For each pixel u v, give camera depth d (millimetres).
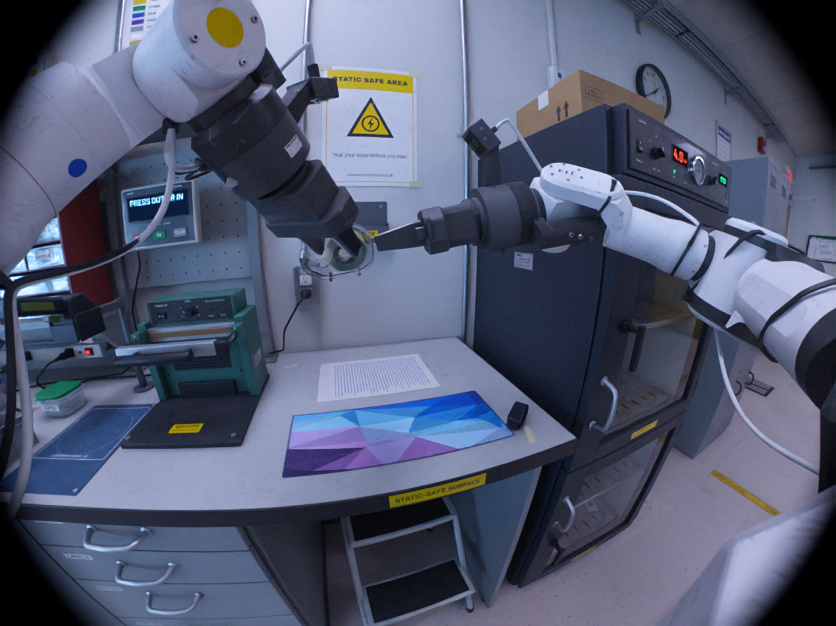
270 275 810
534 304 670
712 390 1187
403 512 765
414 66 750
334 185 270
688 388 686
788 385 1763
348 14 643
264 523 328
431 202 891
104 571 296
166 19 89
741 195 950
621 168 404
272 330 853
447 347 928
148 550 317
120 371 660
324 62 676
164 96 136
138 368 569
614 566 810
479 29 758
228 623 413
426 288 963
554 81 846
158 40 98
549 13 779
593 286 486
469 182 907
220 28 108
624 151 390
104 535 283
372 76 727
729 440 1327
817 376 102
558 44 842
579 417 535
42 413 401
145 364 368
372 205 840
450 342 972
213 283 762
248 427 497
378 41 696
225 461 400
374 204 841
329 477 396
